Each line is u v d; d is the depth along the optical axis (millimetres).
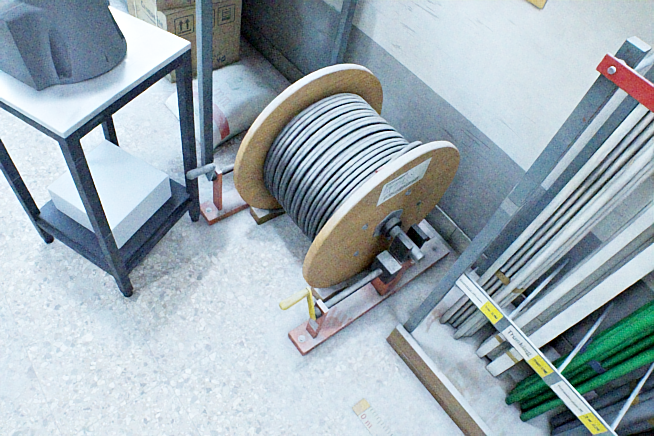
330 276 1325
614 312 1203
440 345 1369
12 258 1299
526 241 1084
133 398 1139
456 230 1593
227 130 1710
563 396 905
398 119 1605
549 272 1340
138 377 1174
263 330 1329
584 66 1003
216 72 1796
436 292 1113
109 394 1132
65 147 790
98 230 1010
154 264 1387
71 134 778
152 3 1659
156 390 1164
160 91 1866
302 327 1326
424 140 1546
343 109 1232
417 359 1276
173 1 1647
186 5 1689
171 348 1241
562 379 889
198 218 1507
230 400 1188
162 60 922
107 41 848
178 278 1375
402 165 1041
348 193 1134
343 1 1457
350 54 1658
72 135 781
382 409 1249
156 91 1862
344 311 1384
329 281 1358
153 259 1397
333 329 1341
